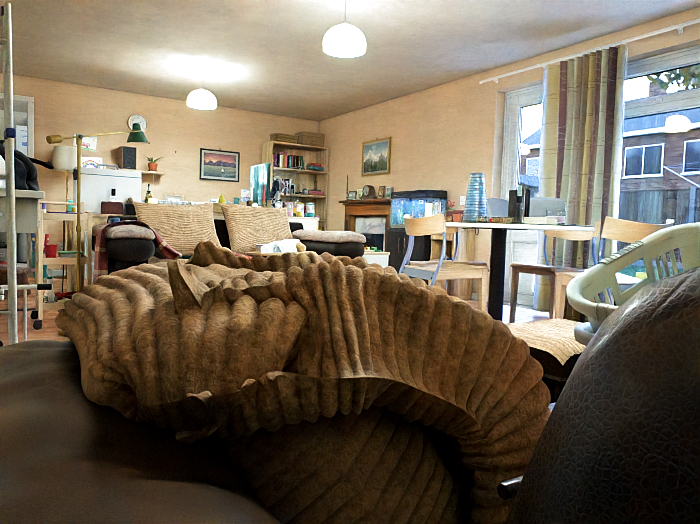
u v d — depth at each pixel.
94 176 4.080
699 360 0.094
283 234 4.331
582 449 0.110
